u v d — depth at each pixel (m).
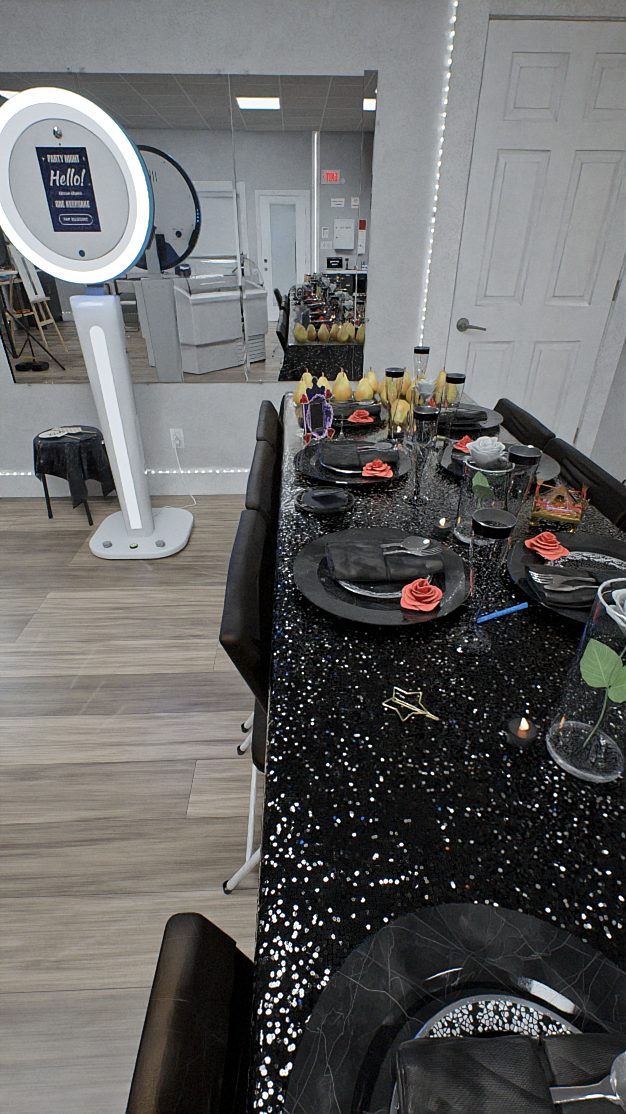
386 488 1.334
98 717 1.637
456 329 2.657
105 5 1.996
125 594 2.207
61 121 1.715
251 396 2.797
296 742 0.656
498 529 0.685
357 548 0.987
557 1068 0.368
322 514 1.205
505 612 0.879
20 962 1.081
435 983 0.435
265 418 1.718
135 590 2.233
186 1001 0.403
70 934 1.124
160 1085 0.361
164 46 2.062
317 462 1.475
